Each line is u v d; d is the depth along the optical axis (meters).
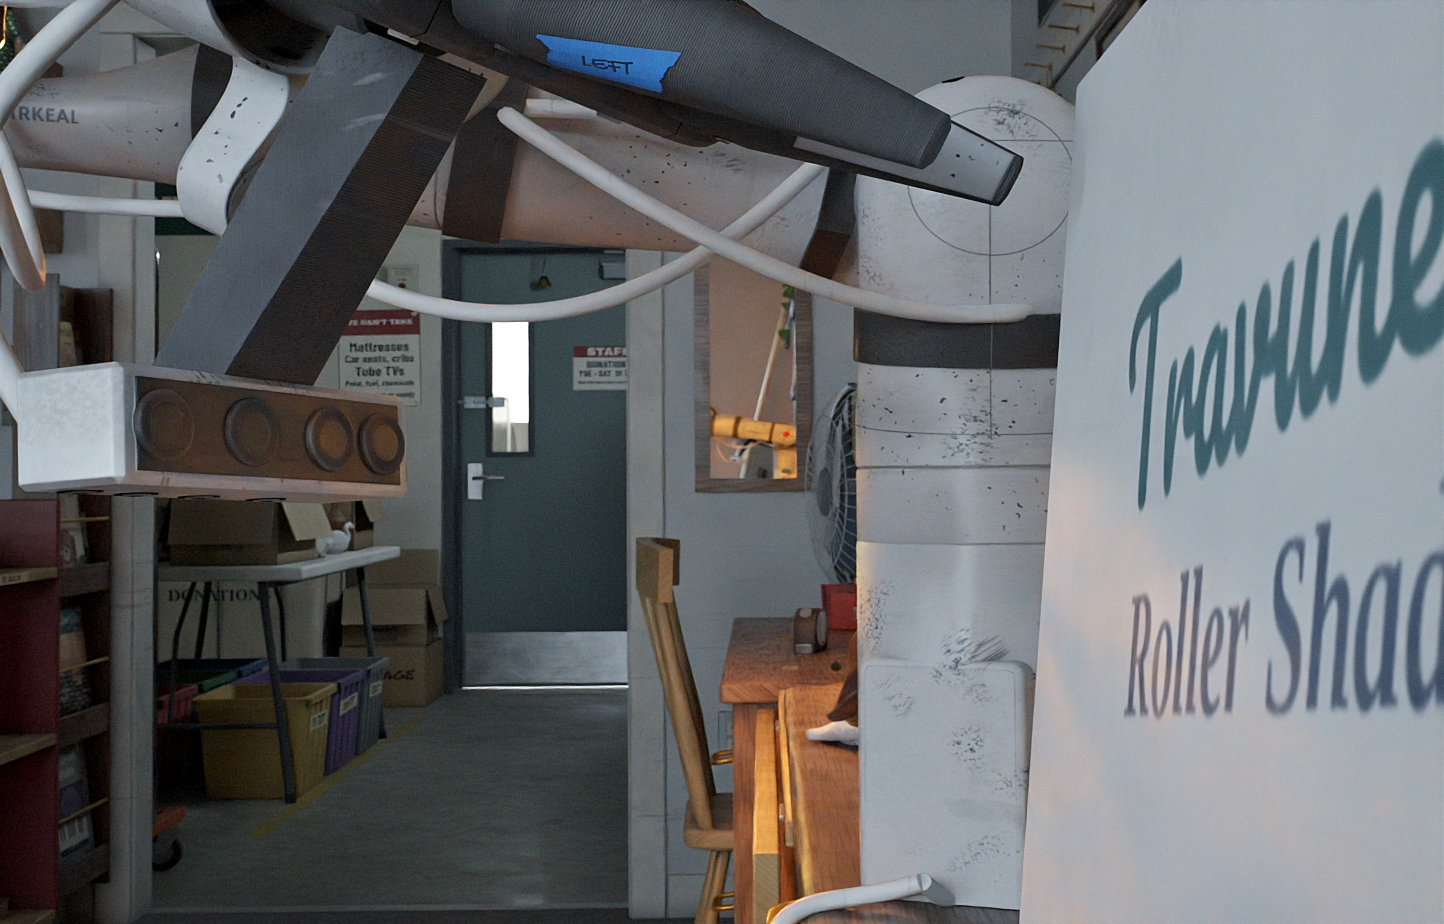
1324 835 0.181
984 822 0.716
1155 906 0.252
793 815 0.946
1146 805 0.262
